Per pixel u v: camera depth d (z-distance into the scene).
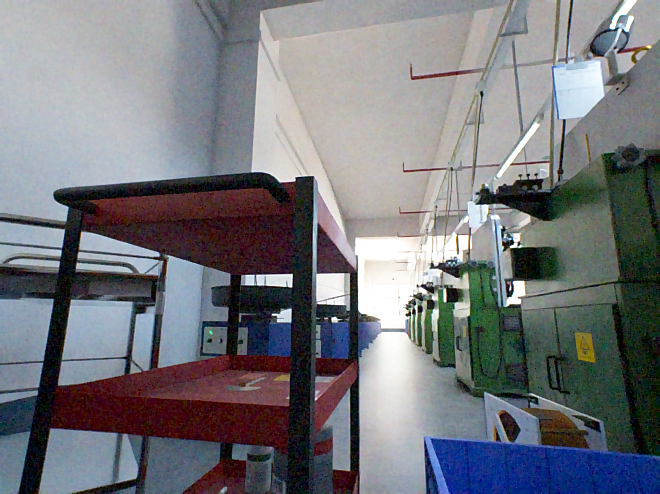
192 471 1.458
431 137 7.445
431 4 3.522
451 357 5.037
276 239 0.690
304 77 5.653
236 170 3.299
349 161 8.629
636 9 4.436
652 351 1.025
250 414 0.485
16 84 1.607
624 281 1.084
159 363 2.528
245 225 0.591
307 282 0.500
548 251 1.576
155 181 0.497
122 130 2.226
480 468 0.906
